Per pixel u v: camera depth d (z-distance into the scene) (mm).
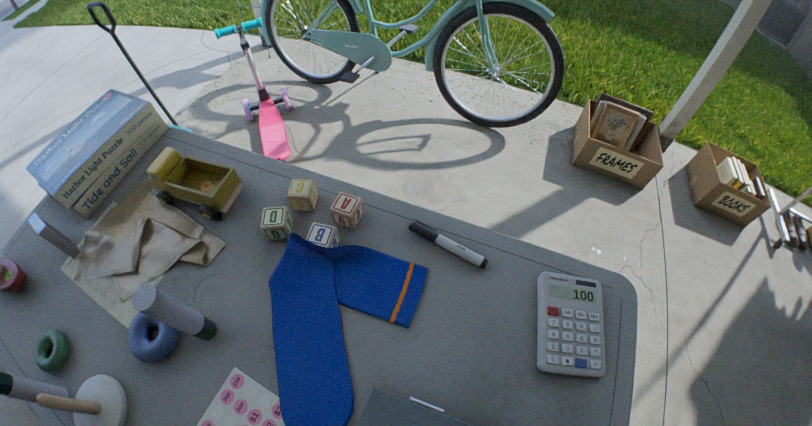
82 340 390
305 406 368
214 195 469
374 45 1578
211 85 1969
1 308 397
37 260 459
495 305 450
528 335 425
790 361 980
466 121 1771
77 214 520
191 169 535
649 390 996
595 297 436
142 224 495
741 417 888
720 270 1266
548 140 1707
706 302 1179
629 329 426
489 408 374
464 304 450
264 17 1717
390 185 1506
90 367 370
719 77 1226
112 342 395
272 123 1646
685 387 988
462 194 1484
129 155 573
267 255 487
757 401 912
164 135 640
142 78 1041
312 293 449
